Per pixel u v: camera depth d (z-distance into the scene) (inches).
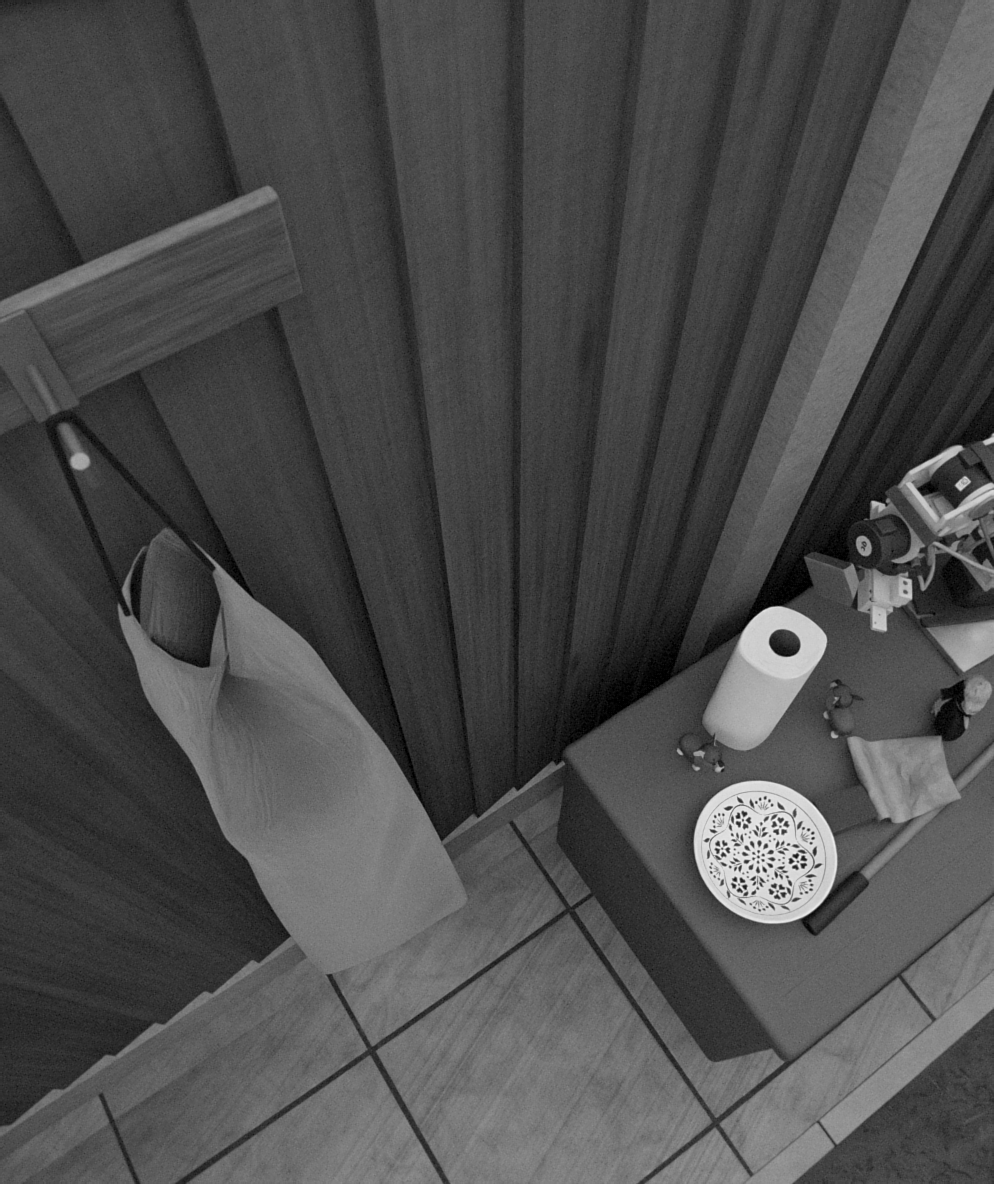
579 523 45.19
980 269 50.43
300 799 33.05
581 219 28.85
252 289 21.09
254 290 21.14
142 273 19.20
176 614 27.35
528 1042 71.73
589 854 69.81
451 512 36.72
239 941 62.39
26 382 19.39
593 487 42.17
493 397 33.17
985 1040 71.53
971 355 59.11
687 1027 71.33
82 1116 69.30
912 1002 72.94
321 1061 71.11
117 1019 61.25
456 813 70.31
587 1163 67.89
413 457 33.24
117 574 28.43
